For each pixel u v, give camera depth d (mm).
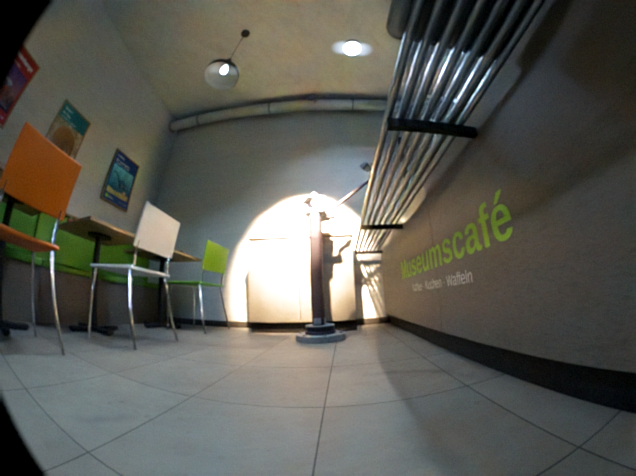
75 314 751
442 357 896
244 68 2101
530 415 325
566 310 358
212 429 317
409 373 746
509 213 541
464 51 417
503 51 372
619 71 171
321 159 2775
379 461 280
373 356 1035
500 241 586
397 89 507
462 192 781
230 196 2505
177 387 476
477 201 690
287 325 1916
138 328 1297
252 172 2616
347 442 342
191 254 2268
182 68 1750
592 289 300
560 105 324
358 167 2810
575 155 319
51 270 310
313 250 1661
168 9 937
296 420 423
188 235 2313
